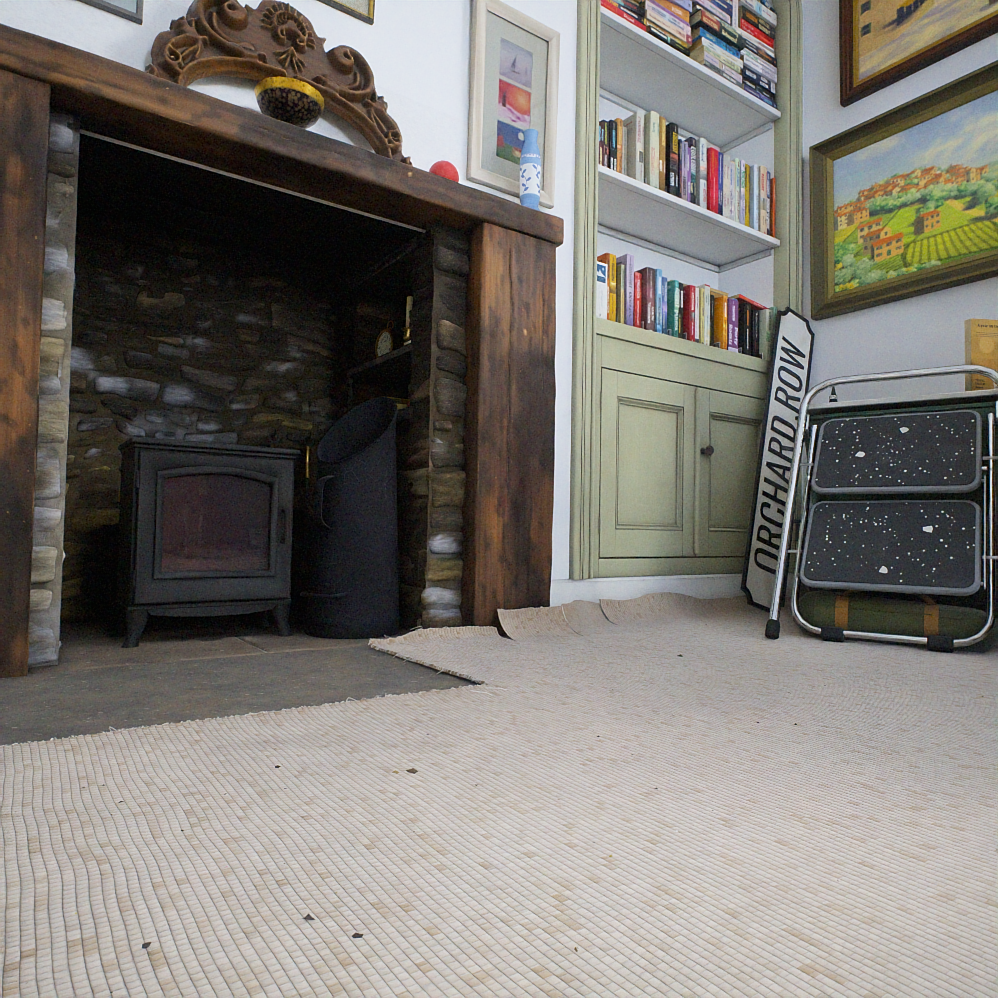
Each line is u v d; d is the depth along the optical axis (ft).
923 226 7.628
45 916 1.491
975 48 7.327
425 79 5.784
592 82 6.783
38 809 2.046
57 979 1.287
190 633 5.368
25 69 3.835
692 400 7.642
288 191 5.151
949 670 4.458
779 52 8.766
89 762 2.455
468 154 5.975
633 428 7.185
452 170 5.532
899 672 4.362
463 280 5.745
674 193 7.688
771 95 8.757
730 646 5.256
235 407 6.583
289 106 4.729
